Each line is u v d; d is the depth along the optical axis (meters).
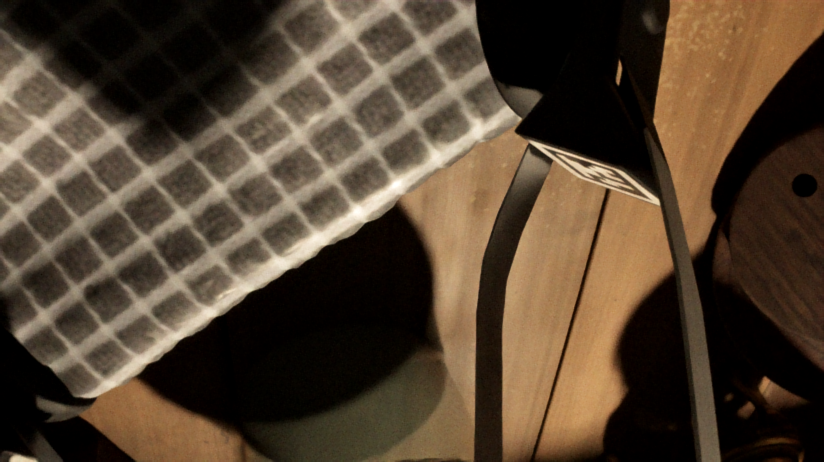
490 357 0.107
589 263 0.308
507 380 0.340
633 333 0.345
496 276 0.113
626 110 0.101
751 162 0.297
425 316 0.299
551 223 0.287
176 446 0.307
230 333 0.277
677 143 0.279
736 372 0.381
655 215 0.300
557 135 0.103
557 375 0.351
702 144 0.283
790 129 0.292
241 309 0.271
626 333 0.344
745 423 0.436
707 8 0.245
